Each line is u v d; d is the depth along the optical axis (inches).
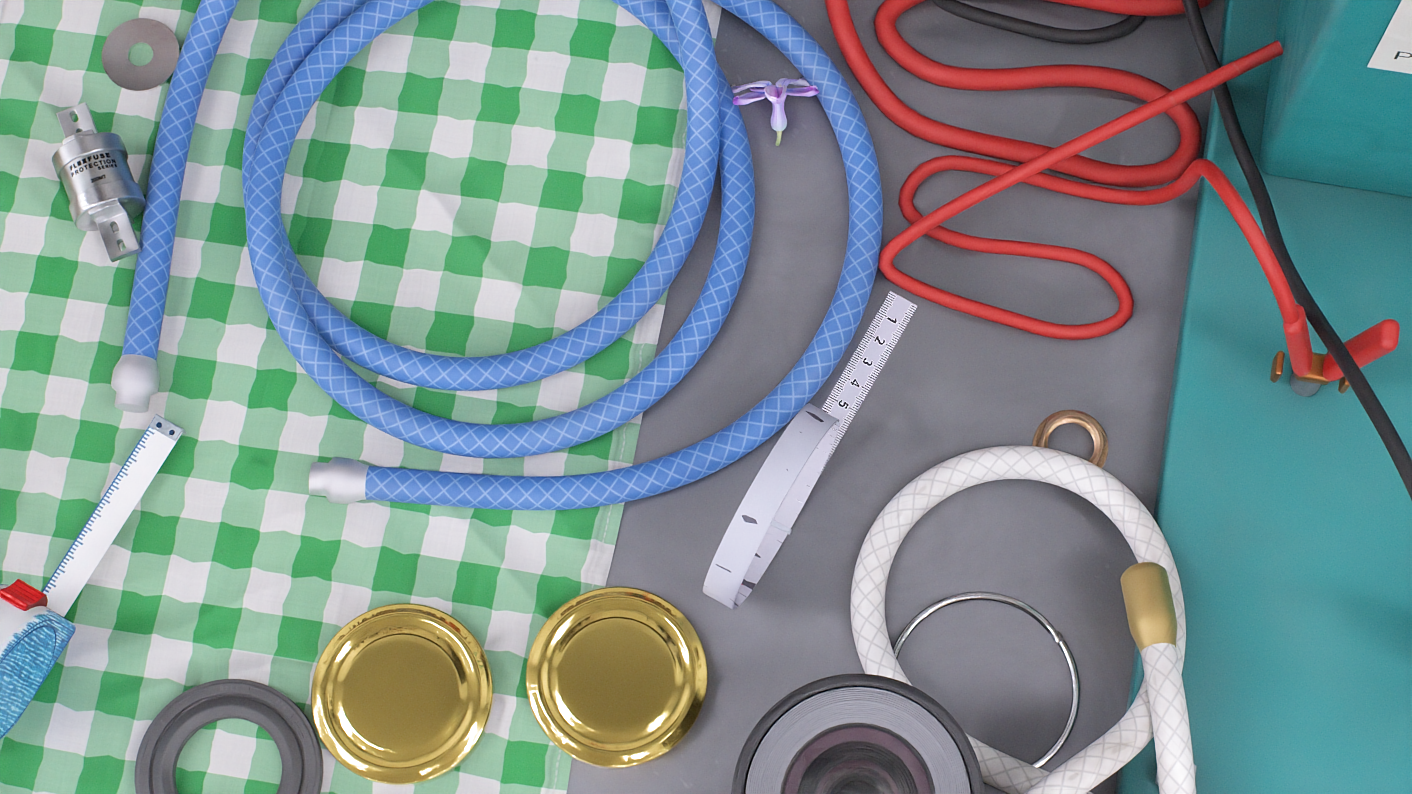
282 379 42.39
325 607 41.50
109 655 41.28
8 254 42.89
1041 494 42.00
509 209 43.07
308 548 41.73
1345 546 40.99
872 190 42.68
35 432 42.17
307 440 42.14
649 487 41.51
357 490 41.35
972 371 42.48
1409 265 42.09
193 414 42.24
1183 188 41.24
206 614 41.46
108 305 42.68
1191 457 41.32
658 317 42.66
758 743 37.36
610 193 43.16
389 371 41.96
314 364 41.63
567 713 40.70
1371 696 40.43
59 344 42.52
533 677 40.83
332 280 42.78
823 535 41.83
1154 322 42.69
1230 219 42.27
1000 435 42.23
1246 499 41.16
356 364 42.45
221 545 41.74
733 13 43.51
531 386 42.37
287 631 41.39
